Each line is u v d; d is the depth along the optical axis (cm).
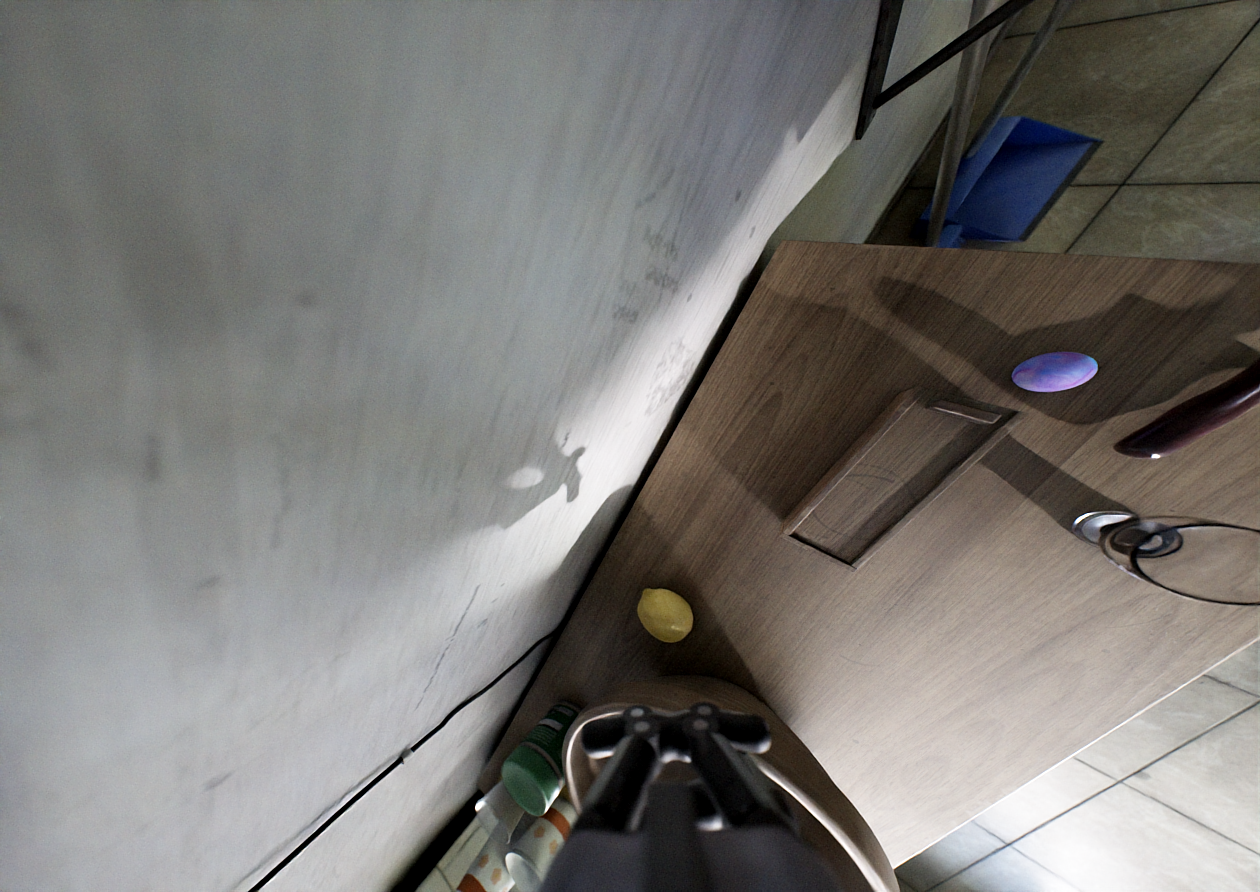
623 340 22.0
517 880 44.6
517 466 20.4
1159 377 21.3
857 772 31.4
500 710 51.4
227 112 6.5
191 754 13.6
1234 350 19.9
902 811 29.9
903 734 29.4
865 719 30.8
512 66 9.6
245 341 8.4
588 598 46.1
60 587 8.2
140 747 11.9
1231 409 18.7
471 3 8.3
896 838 30.3
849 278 28.9
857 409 29.3
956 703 27.5
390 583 17.3
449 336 12.5
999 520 25.4
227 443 9.2
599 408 24.4
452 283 11.6
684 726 15.3
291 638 14.4
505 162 10.8
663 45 12.9
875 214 73.2
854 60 26.0
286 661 14.8
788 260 31.1
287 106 7.0
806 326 30.8
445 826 69.1
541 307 15.2
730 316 35.7
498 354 14.7
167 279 7.0
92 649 9.4
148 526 8.9
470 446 16.4
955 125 40.6
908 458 24.3
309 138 7.5
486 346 14.0
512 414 17.5
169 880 16.5
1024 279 23.9
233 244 7.5
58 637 8.7
